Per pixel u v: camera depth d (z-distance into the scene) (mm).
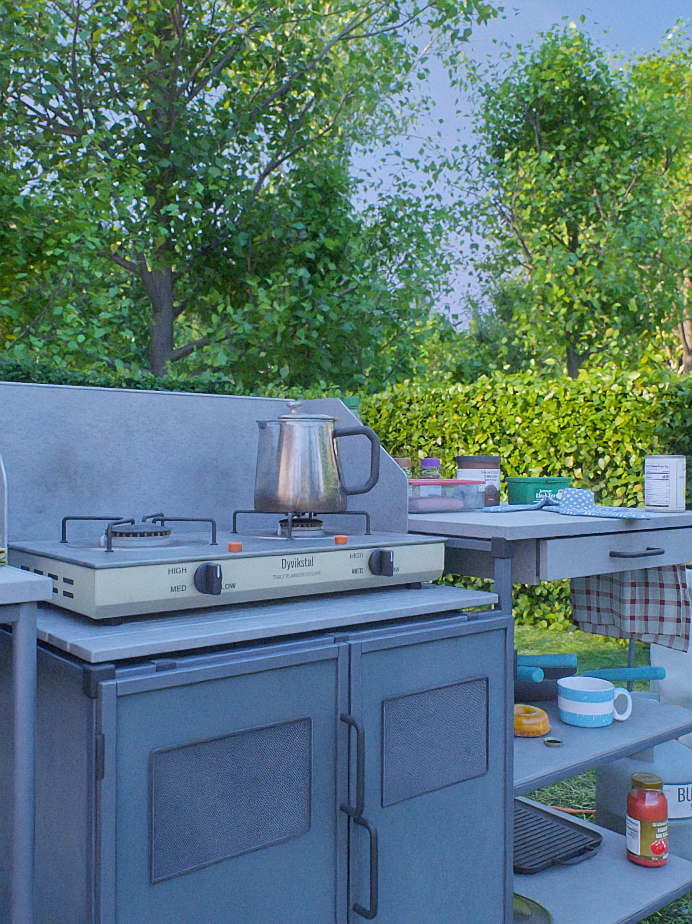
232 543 1099
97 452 1409
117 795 880
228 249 10979
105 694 867
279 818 1005
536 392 4290
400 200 12222
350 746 1070
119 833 882
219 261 11316
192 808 934
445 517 1468
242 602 1184
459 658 1197
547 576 1332
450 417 4689
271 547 1161
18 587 809
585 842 1740
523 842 1739
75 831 960
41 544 1185
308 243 9718
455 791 1189
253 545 1187
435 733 1166
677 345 34684
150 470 1469
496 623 1238
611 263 14865
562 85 15489
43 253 8498
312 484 1312
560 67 16402
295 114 12096
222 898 956
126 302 7218
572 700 1565
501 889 1253
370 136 15320
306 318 9936
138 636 951
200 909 939
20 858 820
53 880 1007
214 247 11064
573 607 1962
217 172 9172
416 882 1146
